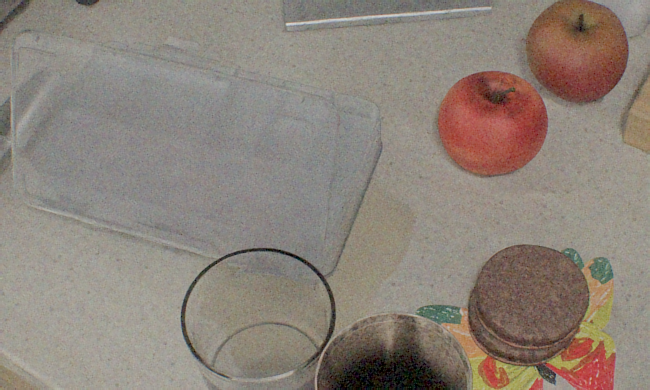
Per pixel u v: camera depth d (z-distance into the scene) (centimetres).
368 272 74.8
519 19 86.6
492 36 85.7
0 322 73.7
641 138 78.5
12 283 75.3
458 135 75.4
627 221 76.4
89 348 72.5
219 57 85.5
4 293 74.9
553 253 72.0
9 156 79.2
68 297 74.6
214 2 88.6
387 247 75.9
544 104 76.6
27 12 88.9
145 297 74.5
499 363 70.9
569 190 77.9
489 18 86.7
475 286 72.6
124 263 75.9
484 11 86.3
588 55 76.6
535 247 72.3
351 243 76.2
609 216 76.6
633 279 73.9
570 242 75.6
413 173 79.1
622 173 78.5
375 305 73.6
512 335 69.1
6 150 79.0
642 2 81.8
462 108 75.2
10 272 75.8
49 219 78.1
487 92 76.4
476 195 77.9
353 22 86.2
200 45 86.2
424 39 85.8
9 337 73.1
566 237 75.9
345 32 86.4
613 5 82.6
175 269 75.6
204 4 88.5
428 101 82.5
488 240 76.0
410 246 75.9
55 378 71.4
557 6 78.9
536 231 76.2
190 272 75.4
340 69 84.4
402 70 84.2
